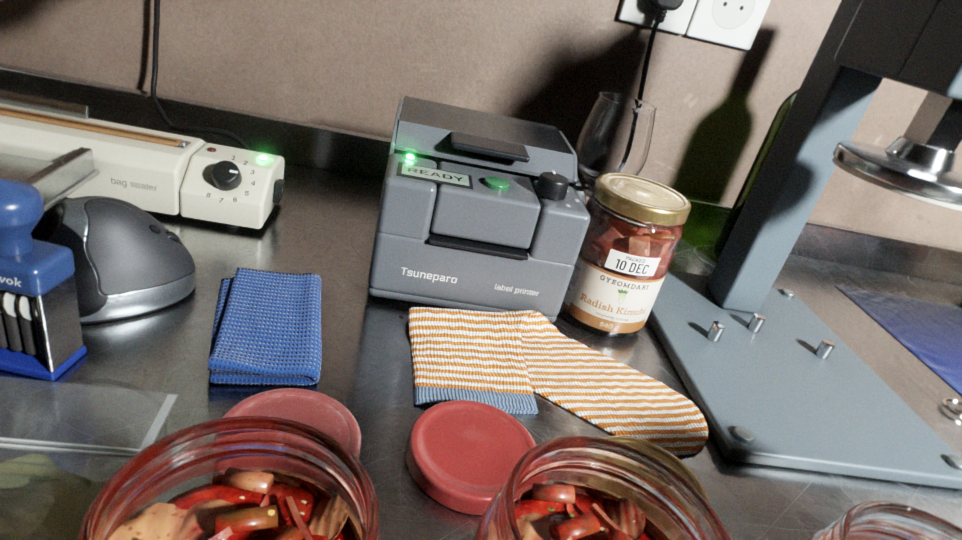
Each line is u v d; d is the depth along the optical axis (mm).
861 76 487
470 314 485
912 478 433
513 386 431
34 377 349
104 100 679
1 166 482
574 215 465
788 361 534
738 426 427
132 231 407
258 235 553
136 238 408
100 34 679
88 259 391
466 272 484
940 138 401
